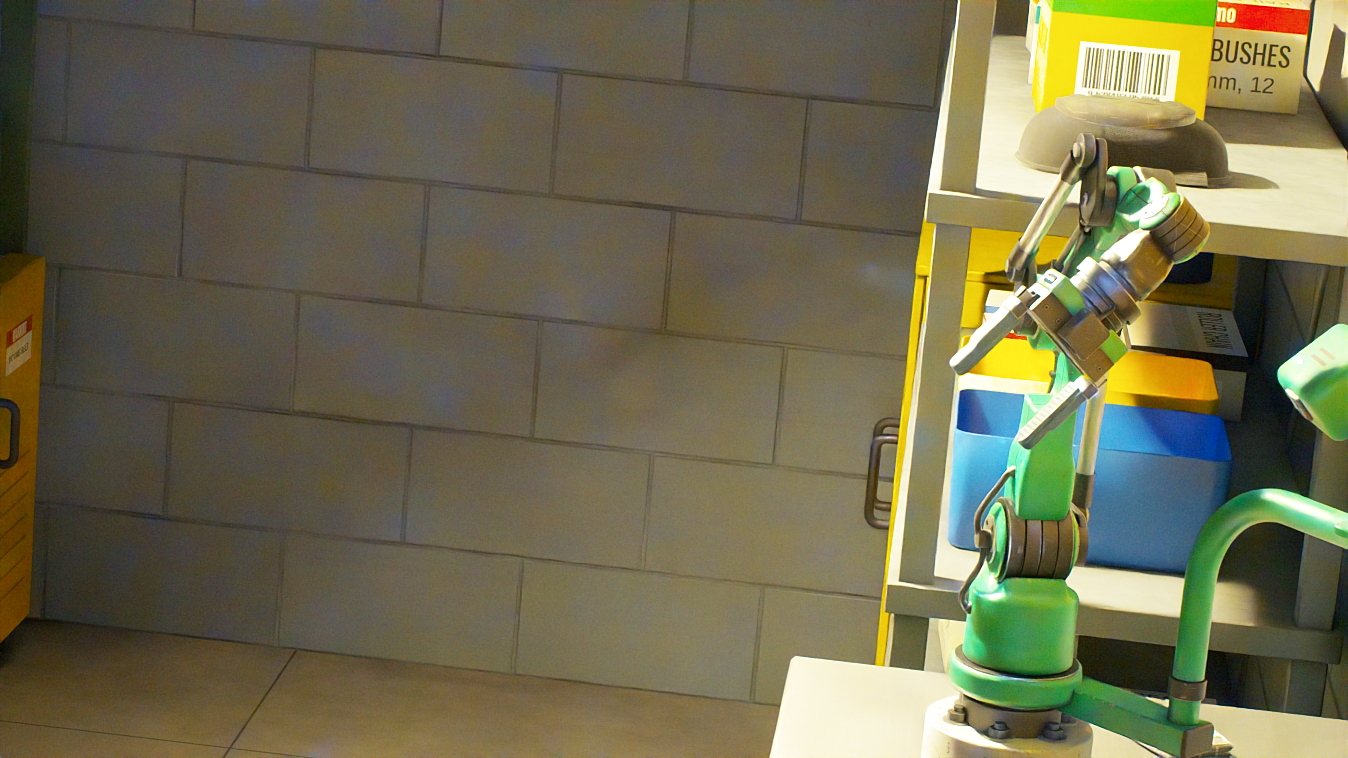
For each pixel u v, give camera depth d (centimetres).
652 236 556.5
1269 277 452.1
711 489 564.9
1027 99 383.6
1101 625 328.6
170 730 534.9
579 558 569.8
